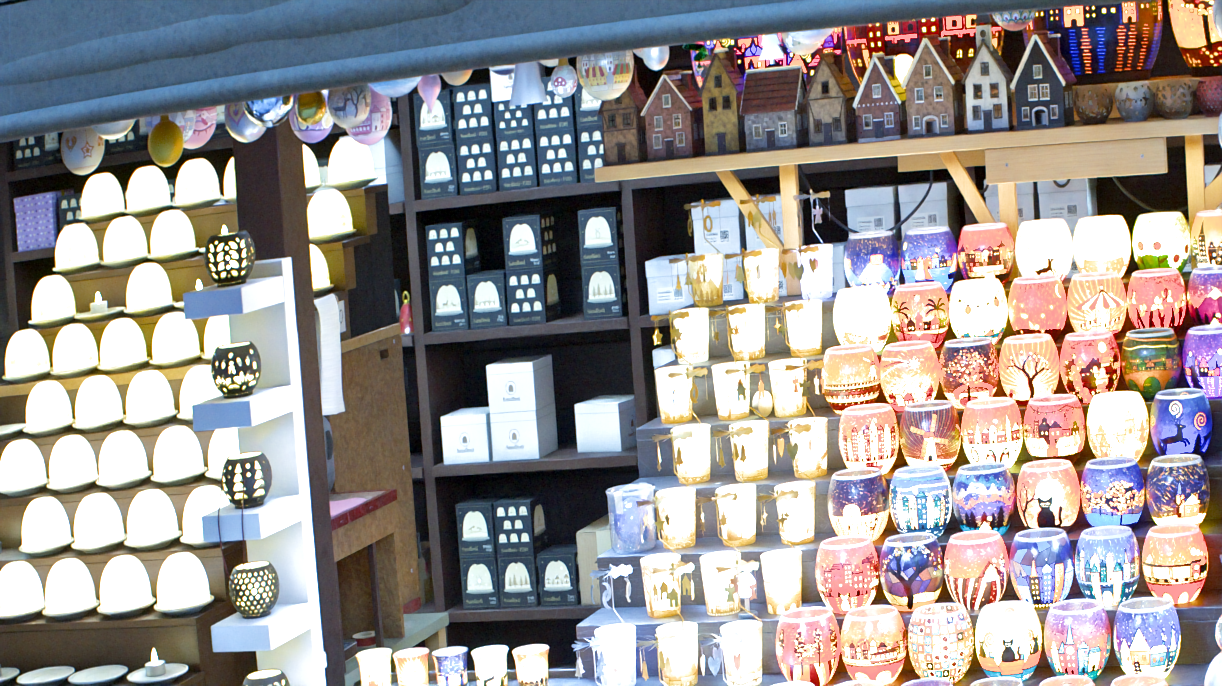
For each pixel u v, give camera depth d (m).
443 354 6.264
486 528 6.203
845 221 6.046
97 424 4.752
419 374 6.173
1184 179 5.795
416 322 6.153
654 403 6.075
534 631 6.459
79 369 4.888
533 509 6.176
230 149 6.489
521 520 6.168
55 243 6.446
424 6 2.771
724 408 4.519
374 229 5.062
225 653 4.447
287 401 4.117
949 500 4.198
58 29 2.920
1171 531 4.031
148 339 4.951
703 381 4.616
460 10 2.762
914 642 3.968
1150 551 3.963
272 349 4.130
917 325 4.490
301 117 3.647
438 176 6.083
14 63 2.944
